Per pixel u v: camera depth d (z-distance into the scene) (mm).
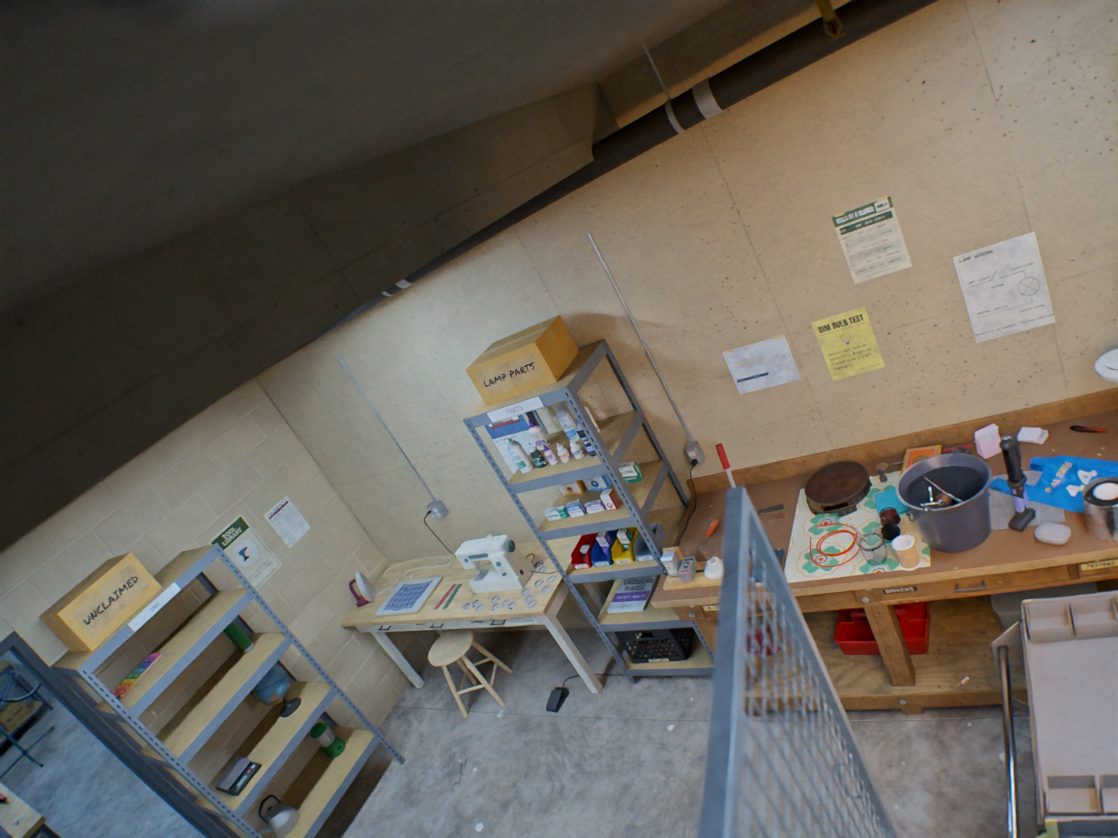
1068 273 2108
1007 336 2309
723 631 805
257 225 1115
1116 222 1961
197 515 3773
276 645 3534
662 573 2874
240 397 4169
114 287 896
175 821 4527
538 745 3572
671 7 1531
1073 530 1927
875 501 2551
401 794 3733
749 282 2620
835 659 2847
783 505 2852
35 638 2949
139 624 2973
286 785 3790
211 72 496
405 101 1012
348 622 4306
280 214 1159
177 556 3594
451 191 1573
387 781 3891
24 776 6568
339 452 4345
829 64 2089
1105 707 1372
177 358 952
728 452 3103
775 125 2265
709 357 2875
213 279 1027
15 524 735
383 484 4336
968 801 2195
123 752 3129
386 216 1377
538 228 2871
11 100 352
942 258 2268
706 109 2011
